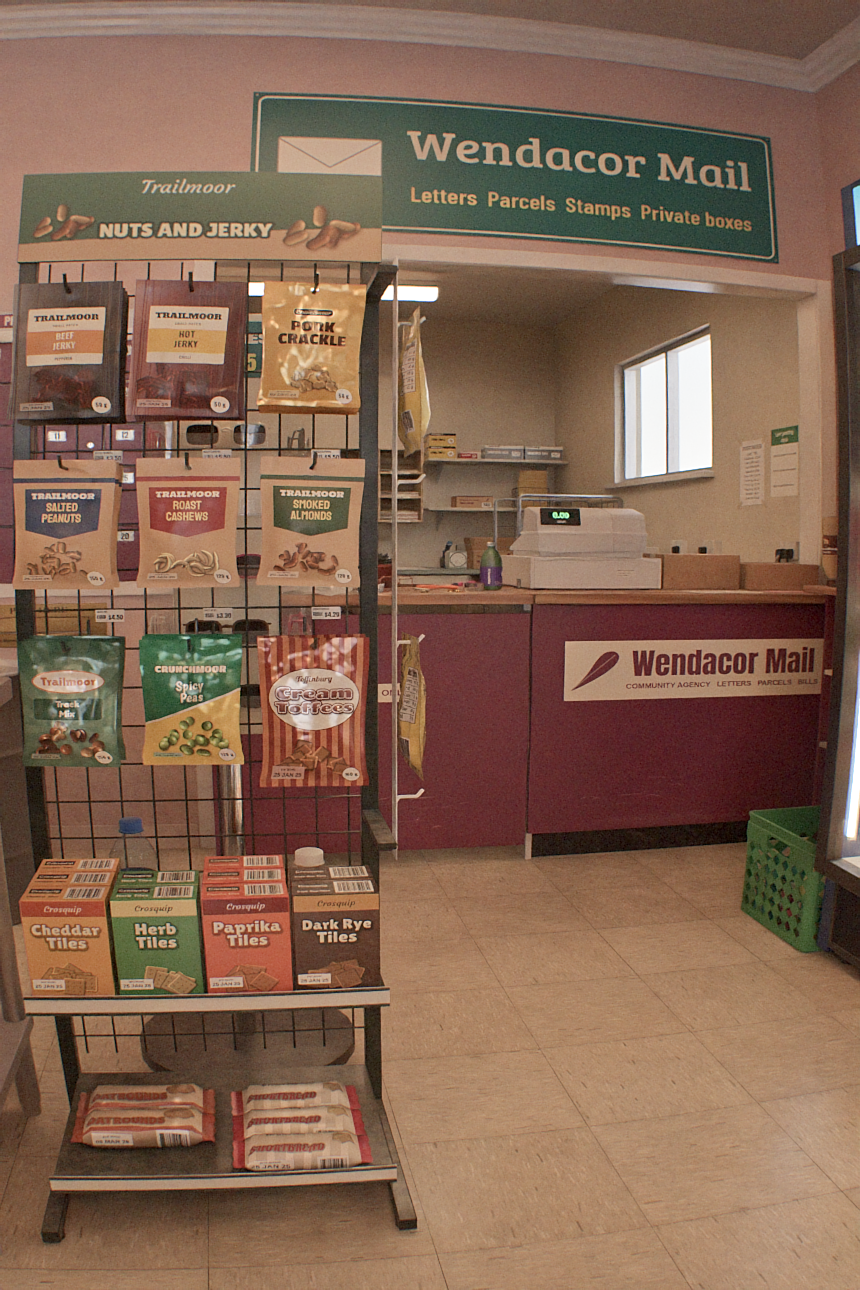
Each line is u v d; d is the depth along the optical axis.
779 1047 1.838
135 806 3.164
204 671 1.296
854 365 2.017
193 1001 1.261
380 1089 1.631
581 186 3.089
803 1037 1.873
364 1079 1.567
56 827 3.122
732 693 3.118
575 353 6.053
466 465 6.479
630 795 3.113
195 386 1.235
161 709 1.292
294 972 1.349
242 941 1.268
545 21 2.904
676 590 3.231
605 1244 1.255
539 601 2.961
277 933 1.274
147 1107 1.389
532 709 3.024
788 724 3.165
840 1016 1.954
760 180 3.176
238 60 2.866
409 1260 1.229
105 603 3.057
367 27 2.875
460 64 2.974
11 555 2.989
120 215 1.367
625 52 3.012
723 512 4.247
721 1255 1.210
